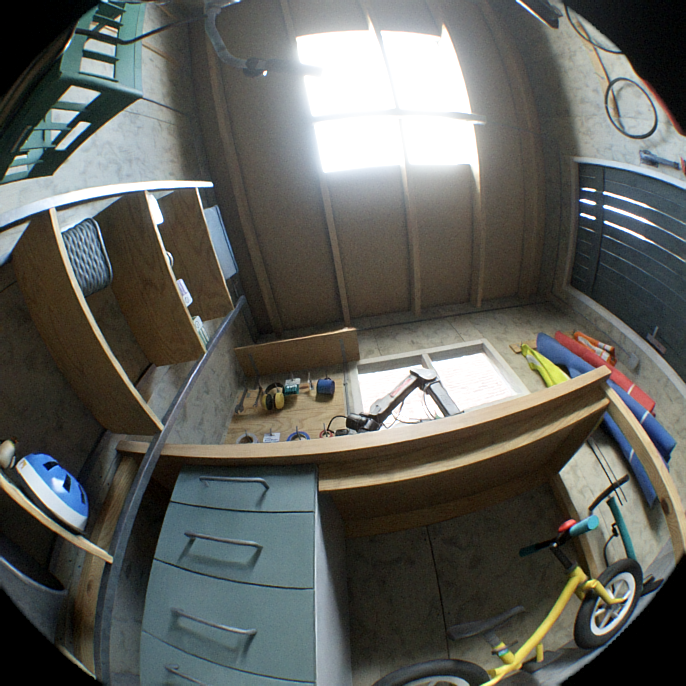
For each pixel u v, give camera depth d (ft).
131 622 0.741
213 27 0.530
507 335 5.063
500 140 4.041
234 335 5.484
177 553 1.094
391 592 1.756
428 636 1.164
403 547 2.207
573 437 1.864
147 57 1.395
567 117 2.372
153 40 1.205
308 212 5.345
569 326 4.754
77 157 1.199
